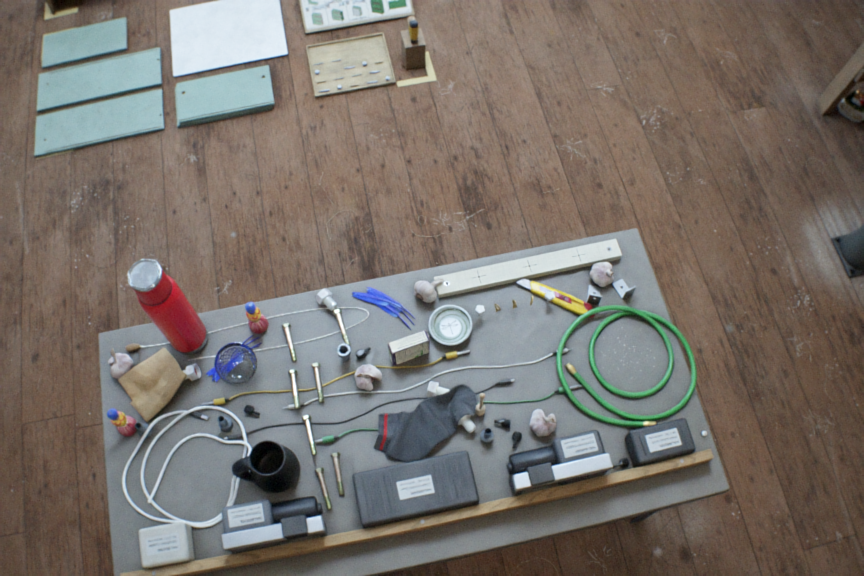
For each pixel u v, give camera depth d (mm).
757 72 2793
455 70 2800
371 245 2498
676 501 1592
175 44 2867
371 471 1572
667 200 2556
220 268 2471
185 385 1716
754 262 2455
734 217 2527
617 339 1749
